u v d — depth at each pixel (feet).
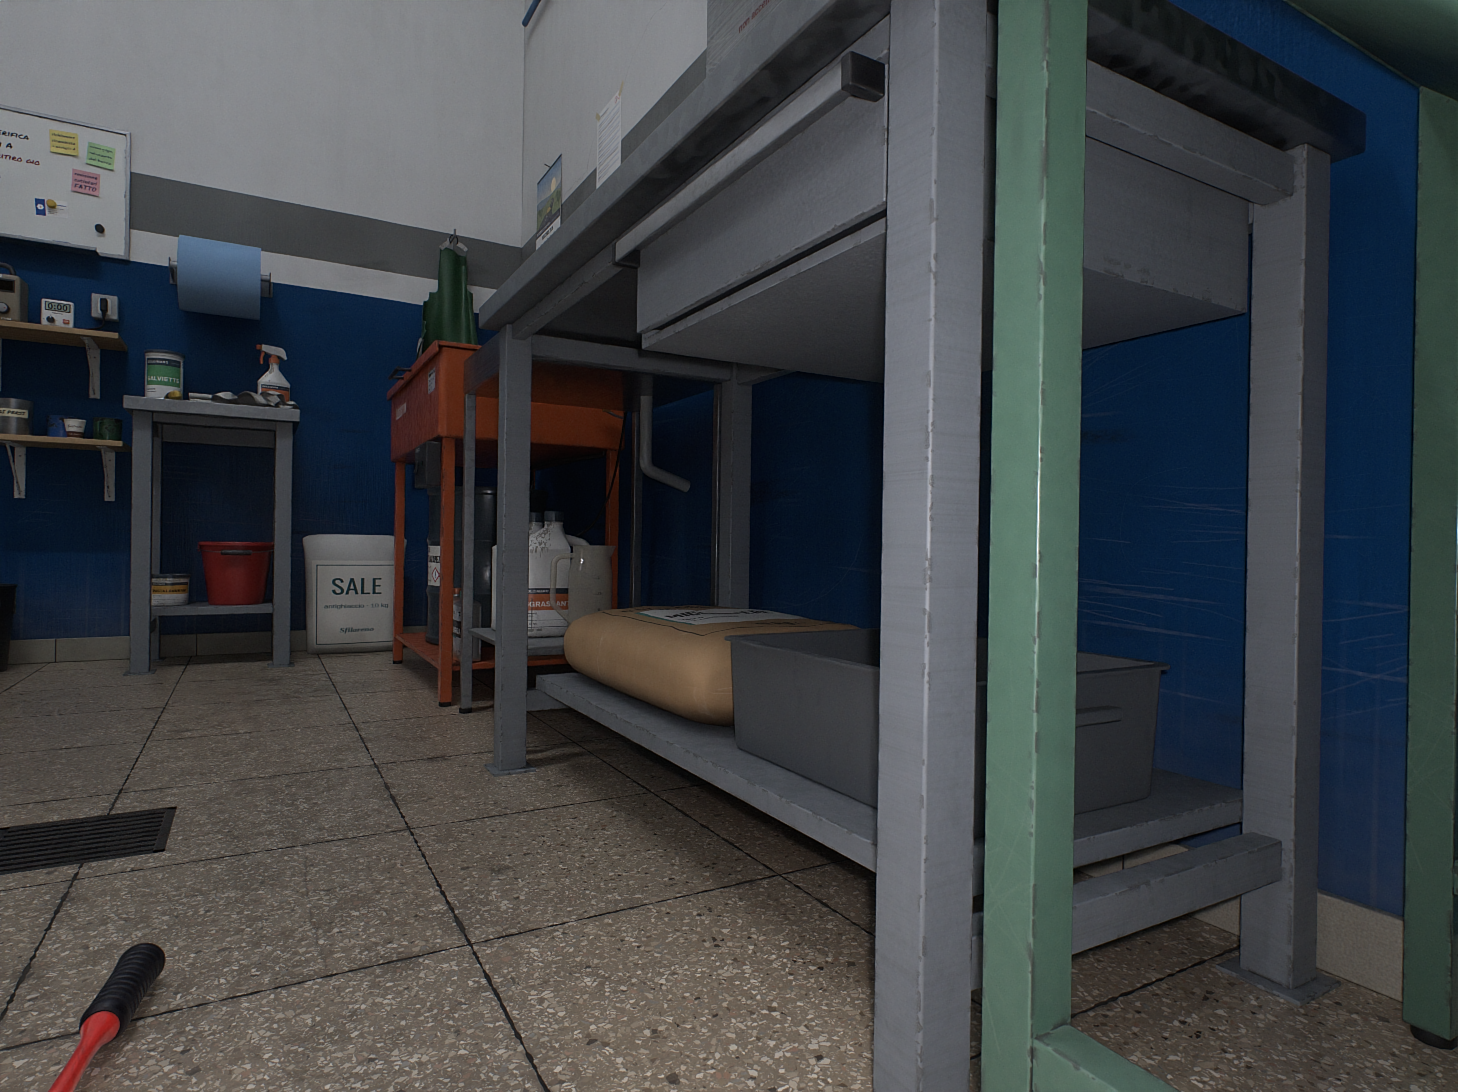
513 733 5.052
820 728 2.844
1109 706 2.563
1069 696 1.505
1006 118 1.532
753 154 2.400
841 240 2.289
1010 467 1.514
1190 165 2.466
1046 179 1.459
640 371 5.573
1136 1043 2.379
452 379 6.943
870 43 2.092
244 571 9.140
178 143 9.596
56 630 9.086
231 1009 2.481
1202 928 3.108
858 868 3.634
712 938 2.971
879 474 4.898
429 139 10.982
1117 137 2.305
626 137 8.341
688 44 7.154
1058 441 1.482
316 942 2.898
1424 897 2.397
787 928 3.057
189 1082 2.147
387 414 10.758
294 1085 2.142
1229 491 3.137
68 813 4.191
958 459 1.890
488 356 6.050
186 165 9.637
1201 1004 2.588
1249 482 2.778
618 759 5.389
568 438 7.455
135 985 2.422
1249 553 2.775
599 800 4.532
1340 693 2.809
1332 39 2.852
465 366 6.715
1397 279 2.682
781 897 3.325
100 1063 2.219
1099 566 3.616
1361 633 2.757
